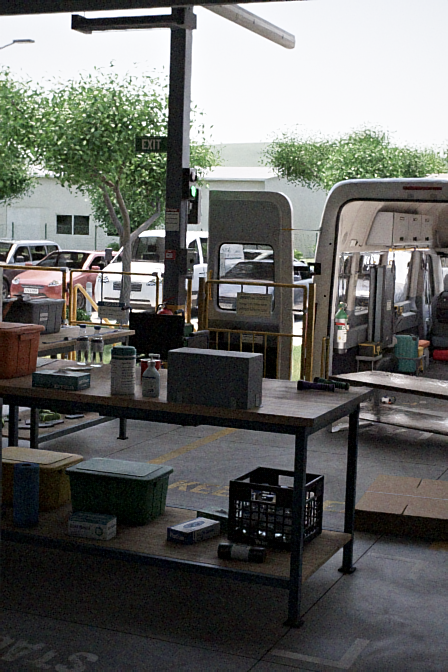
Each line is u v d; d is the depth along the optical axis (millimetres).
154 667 3814
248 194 9620
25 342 4901
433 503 5828
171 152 9517
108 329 7751
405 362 11611
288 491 4589
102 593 4552
